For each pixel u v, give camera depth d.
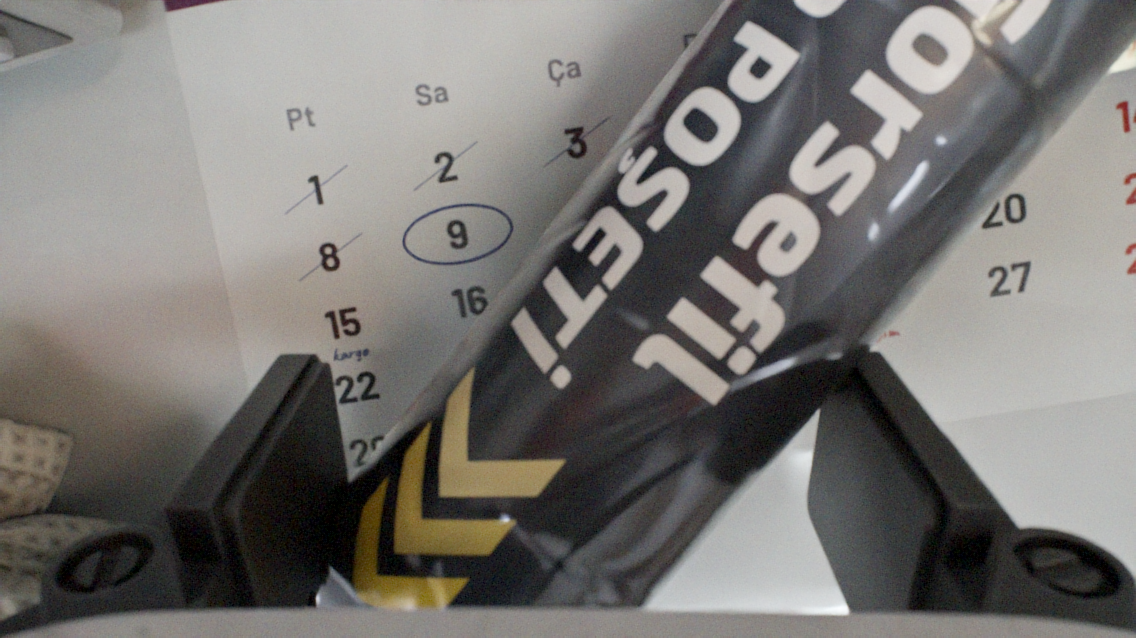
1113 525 0.162
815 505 0.125
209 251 0.162
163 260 0.163
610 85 0.155
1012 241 0.156
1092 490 0.161
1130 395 0.159
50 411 0.168
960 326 0.158
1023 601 0.074
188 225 0.162
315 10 0.155
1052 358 0.158
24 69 0.159
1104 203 0.154
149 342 0.165
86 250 0.163
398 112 0.157
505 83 0.155
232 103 0.158
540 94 0.155
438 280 0.161
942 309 0.158
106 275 0.164
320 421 0.117
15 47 0.131
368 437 0.166
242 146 0.159
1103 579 0.079
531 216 0.158
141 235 0.162
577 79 0.155
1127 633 0.053
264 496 0.095
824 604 0.167
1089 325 0.157
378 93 0.157
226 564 0.089
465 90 0.156
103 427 0.168
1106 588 0.078
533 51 0.154
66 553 0.083
